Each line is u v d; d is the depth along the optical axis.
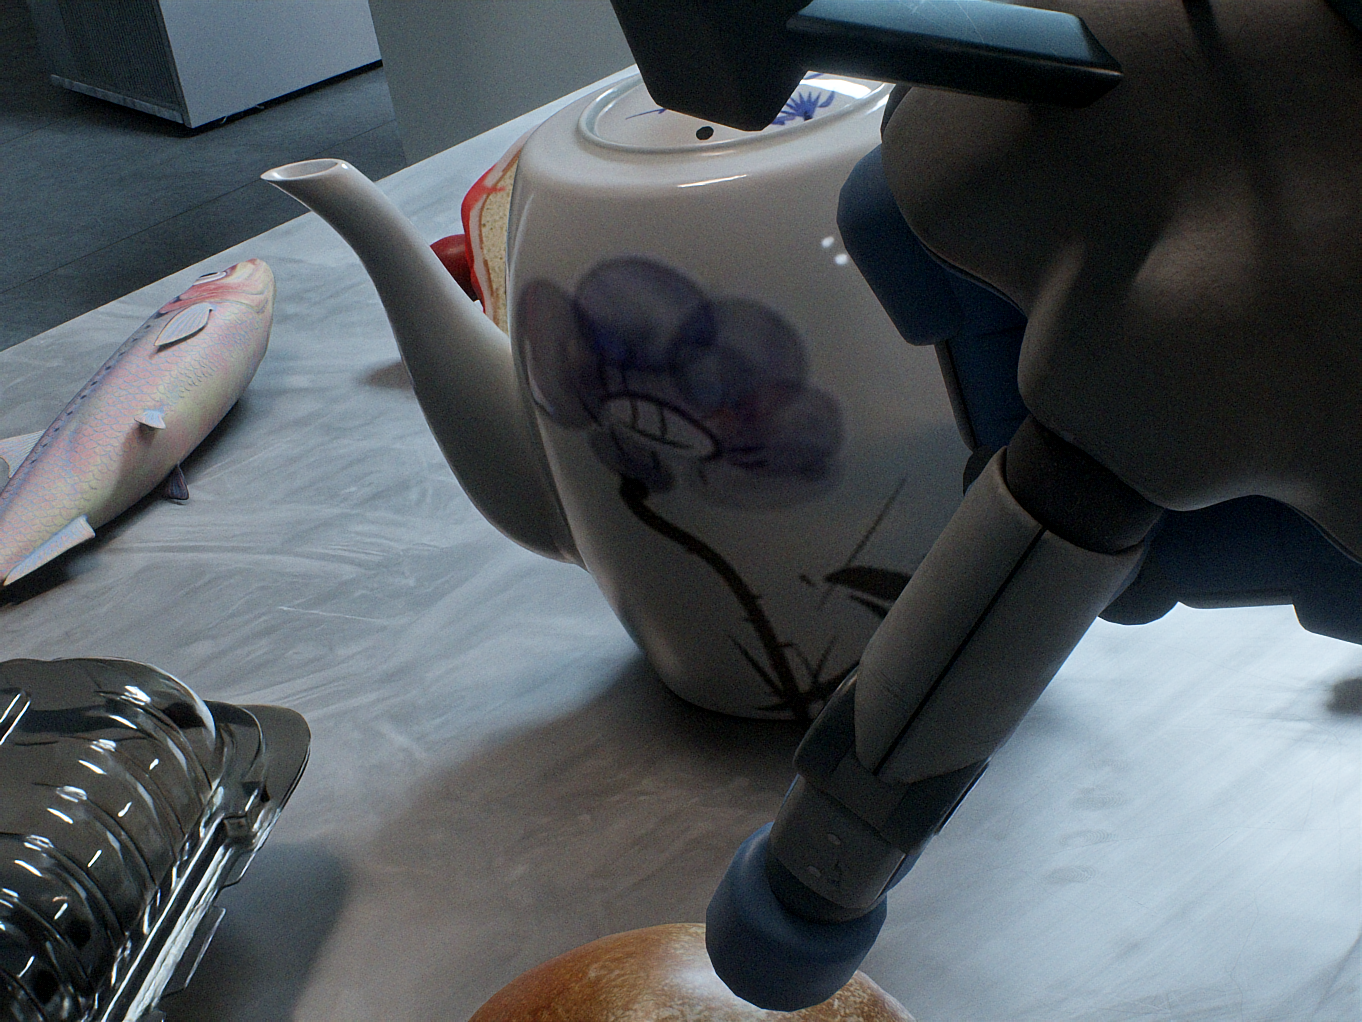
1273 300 0.409
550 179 0.777
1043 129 0.424
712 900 0.506
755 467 0.764
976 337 0.476
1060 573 0.430
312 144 4.471
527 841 0.784
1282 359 0.409
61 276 4.150
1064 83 0.417
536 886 0.764
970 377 0.481
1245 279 0.410
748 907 0.491
